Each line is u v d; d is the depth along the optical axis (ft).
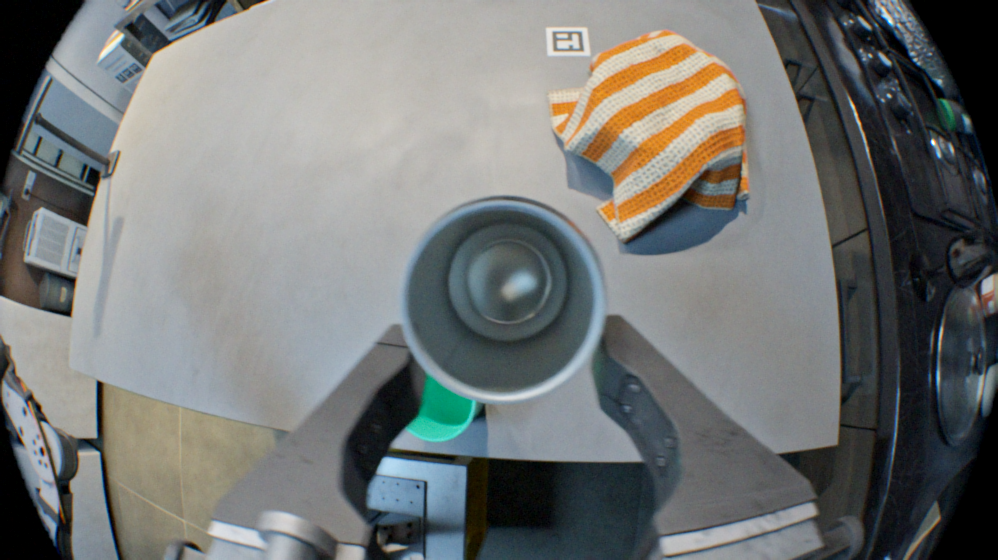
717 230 1.471
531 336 0.729
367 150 1.710
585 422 1.401
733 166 1.313
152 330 1.697
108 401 4.616
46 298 4.167
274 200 1.726
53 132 1.326
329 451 0.304
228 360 1.606
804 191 1.454
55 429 0.696
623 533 3.610
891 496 0.932
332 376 1.536
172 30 3.198
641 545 0.267
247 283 1.662
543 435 1.409
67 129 3.565
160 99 2.065
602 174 1.565
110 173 1.976
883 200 1.147
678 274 1.459
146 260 1.788
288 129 1.800
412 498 2.406
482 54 1.747
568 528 3.687
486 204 0.354
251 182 1.767
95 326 1.779
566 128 1.530
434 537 2.372
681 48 1.340
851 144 1.300
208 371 1.609
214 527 0.236
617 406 0.403
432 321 0.547
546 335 0.674
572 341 0.517
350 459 0.323
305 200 1.702
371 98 1.768
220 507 0.249
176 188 1.848
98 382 4.679
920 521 0.851
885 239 1.138
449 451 1.434
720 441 0.288
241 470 4.162
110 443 4.481
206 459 4.239
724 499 0.245
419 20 1.844
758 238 1.445
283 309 1.615
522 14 1.777
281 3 2.060
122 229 1.874
